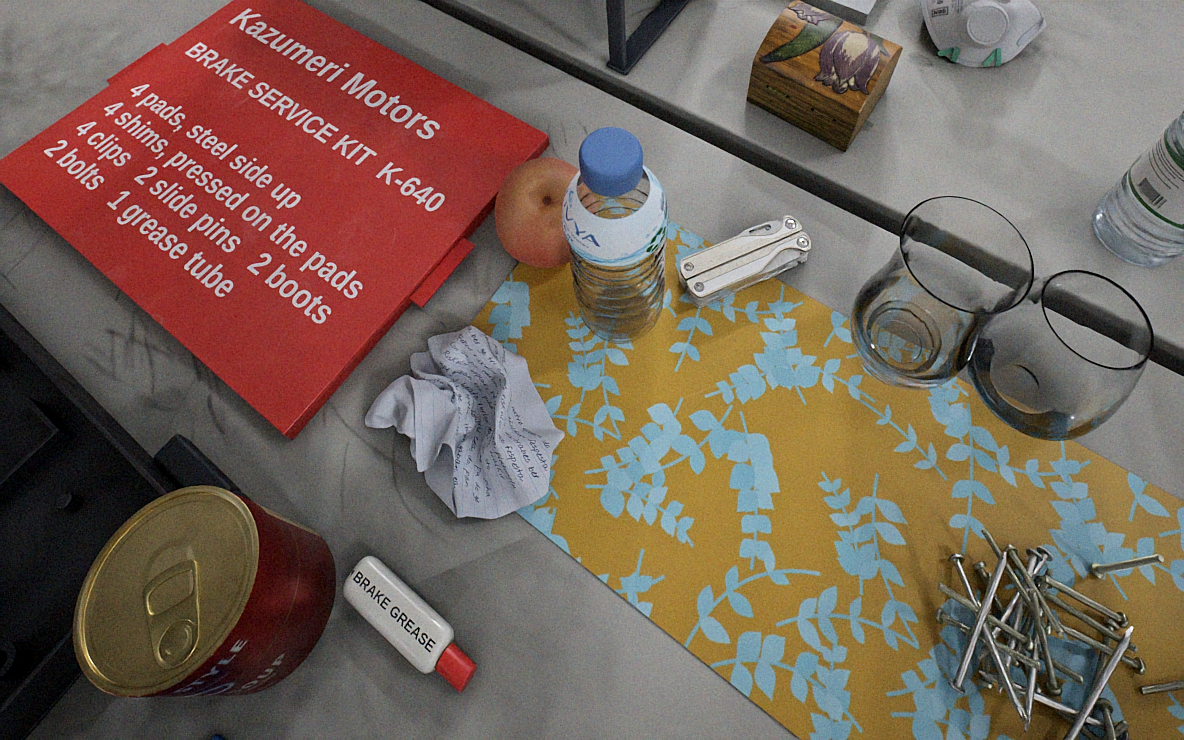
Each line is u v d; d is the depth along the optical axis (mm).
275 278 527
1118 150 609
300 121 625
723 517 433
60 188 582
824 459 454
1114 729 360
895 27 712
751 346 503
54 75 685
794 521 431
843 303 523
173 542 339
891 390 481
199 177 587
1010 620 398
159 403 483
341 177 585
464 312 523
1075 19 715
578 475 450
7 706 349
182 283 525
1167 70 668
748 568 416
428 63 689
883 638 394
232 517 345
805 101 601
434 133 614
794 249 533
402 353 504
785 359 496
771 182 594
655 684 383
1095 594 405
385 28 722
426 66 686
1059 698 376
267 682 373
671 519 433
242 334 499
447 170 589
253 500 444
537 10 736
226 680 335
